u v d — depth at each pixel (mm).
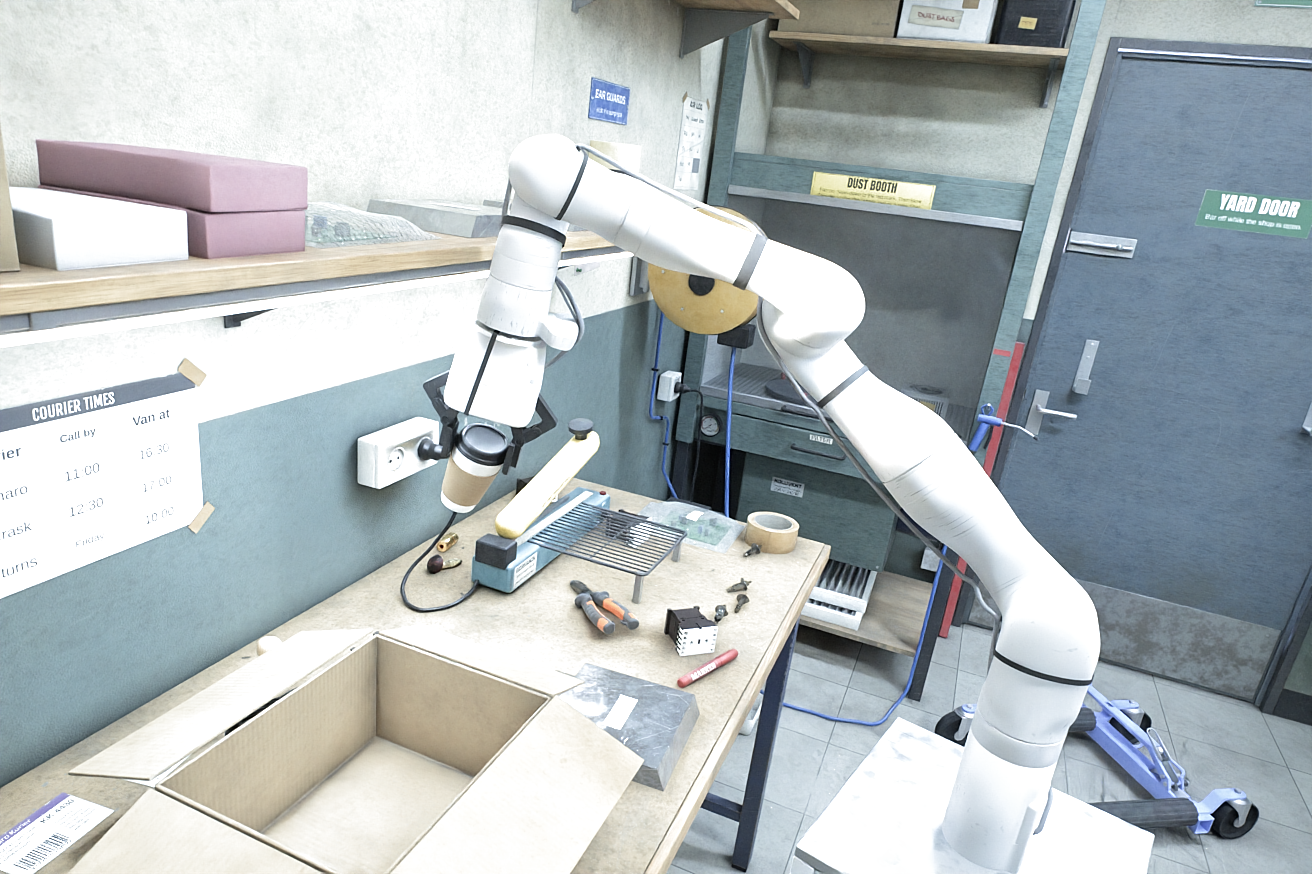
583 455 1619
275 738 890
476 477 1007
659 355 2552
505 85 1499
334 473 1319
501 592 1446
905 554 3290
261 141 1050
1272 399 2719
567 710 925
